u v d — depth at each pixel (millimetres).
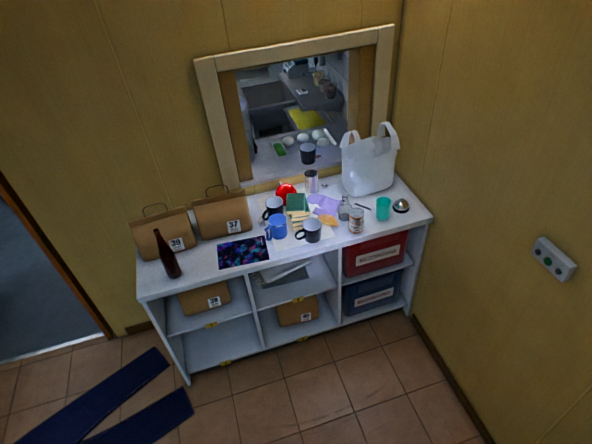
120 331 2594
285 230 1902
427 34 1653
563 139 1153
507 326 1626
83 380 2418
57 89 1574
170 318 2111
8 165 1705
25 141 1663
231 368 2413
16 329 2725
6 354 2586
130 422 2208
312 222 1905
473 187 1613
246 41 1671
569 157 1148
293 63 3008
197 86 1731
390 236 2085
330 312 2522
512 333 1606
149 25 1528
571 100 1097
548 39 1118
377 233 1923
